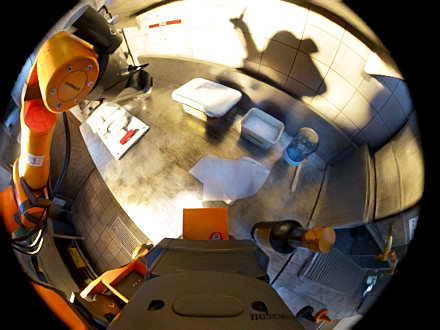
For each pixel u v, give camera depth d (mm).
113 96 154
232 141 425
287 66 263
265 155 403
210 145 420
